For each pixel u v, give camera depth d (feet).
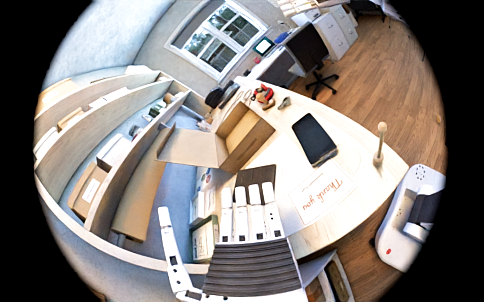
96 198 0.486
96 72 1.797
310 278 0.748
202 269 0.715
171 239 0.330
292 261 0.213
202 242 1.241
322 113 0.874
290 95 1.330
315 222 0.565
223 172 1.726
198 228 1.511
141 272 0.637
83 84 1.211
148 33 3.348
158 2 1.914
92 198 0.487
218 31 4.575
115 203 0.930
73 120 0.530
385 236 0.590
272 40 4.967
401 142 1.320
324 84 4.027
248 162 1.383
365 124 2.473
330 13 2.424
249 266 0.231
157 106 2.697
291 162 0.930
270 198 0.502
